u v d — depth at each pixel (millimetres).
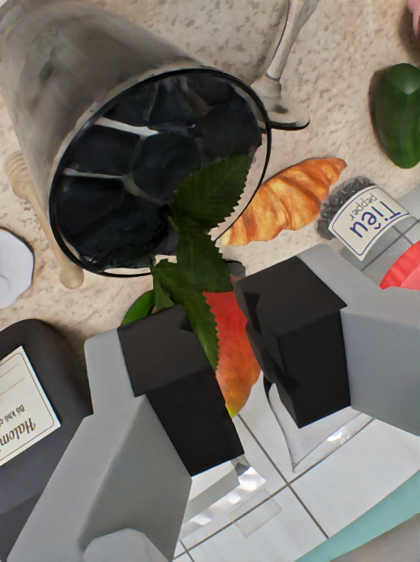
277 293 61
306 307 57
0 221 301
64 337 424
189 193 139
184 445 58
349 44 354
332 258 64
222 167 133
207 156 150
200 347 57
